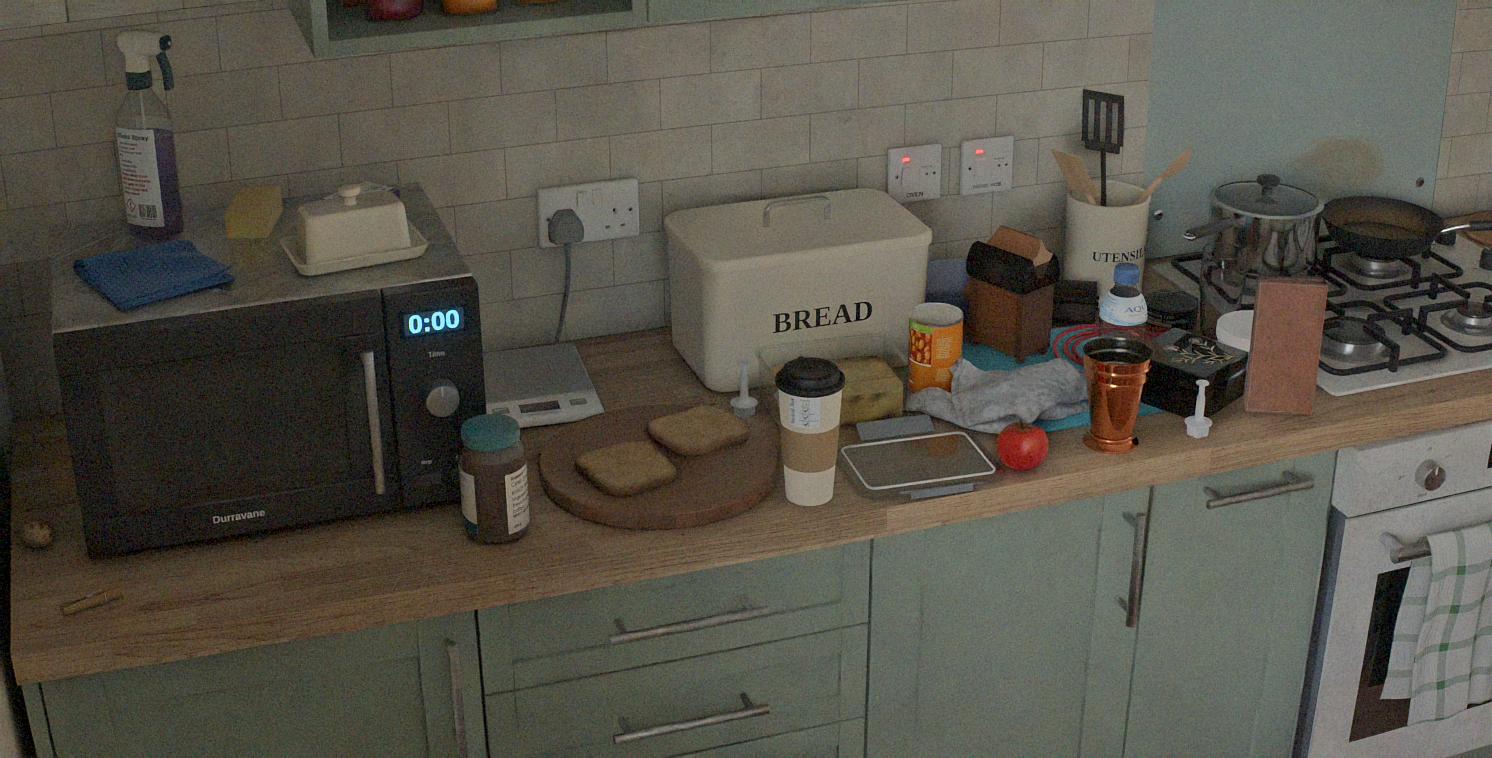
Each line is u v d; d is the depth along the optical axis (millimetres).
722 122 2712
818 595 2385
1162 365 2516
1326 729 2732
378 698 2231
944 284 2877
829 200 2730
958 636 2487
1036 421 2511
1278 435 2477
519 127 2614
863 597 2399
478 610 2221
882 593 2407
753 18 2666
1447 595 2602
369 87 2520
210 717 2166
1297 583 2651
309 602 2109
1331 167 3107
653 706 2367
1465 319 2777
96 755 2126
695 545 2237
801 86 2731
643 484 2294
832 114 2765
